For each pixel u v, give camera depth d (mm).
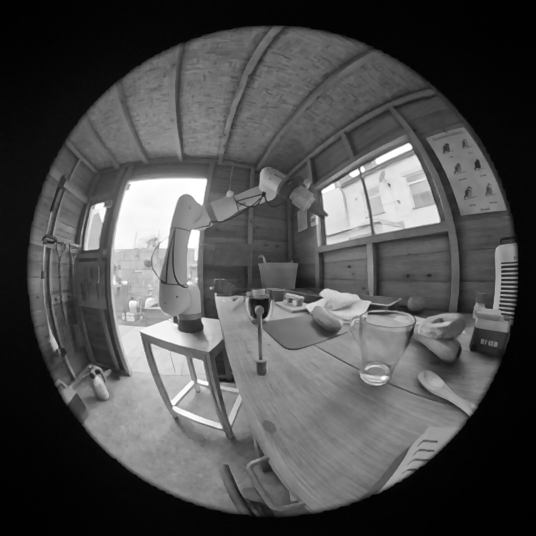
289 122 653
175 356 1363
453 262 261
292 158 1158
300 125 715
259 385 165
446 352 91
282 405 126
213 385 475
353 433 67
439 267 344
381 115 377
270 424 97
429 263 390
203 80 247
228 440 457
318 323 394
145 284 2764
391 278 577
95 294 644
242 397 154
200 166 1113
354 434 65
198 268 1095
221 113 570
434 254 365
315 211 692
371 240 643
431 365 109
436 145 184
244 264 1176
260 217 1364
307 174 1178
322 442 66
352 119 541
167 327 649
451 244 265
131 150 593
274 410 118
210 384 477
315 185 1028
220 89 355
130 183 869
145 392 635
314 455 52
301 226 1289
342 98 384
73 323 396
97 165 449
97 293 633
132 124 324
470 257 194
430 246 381
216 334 653
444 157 179
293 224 1441
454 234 245
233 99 432
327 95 393
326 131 734
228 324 423
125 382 611
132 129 363
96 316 658
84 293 538
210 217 686
